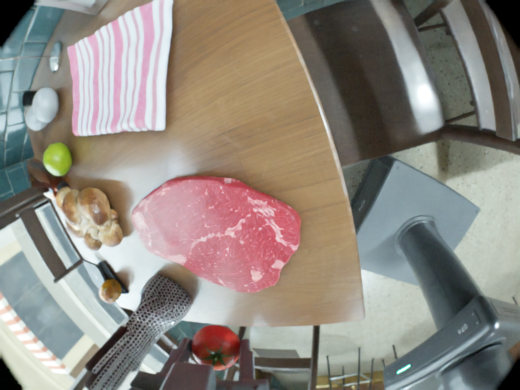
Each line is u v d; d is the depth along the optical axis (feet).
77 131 0.776
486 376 0.350
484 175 2.130
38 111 0.685
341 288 0.830
